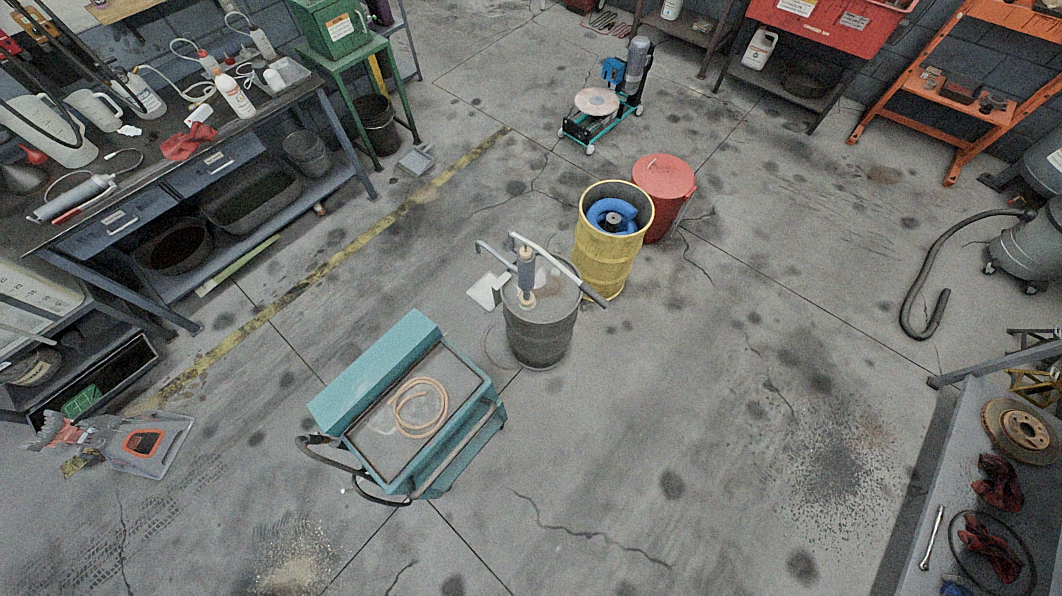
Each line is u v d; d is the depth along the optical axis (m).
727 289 2.387
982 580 1.480
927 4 2.617
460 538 1.778
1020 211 2.204
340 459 1.953
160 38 1.936
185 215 2.502
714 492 1.848
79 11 1.687
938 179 2.799
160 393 2.136
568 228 2.642
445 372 1.343
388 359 1.283
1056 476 1.649
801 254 2.502
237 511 1.847
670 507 1.821
